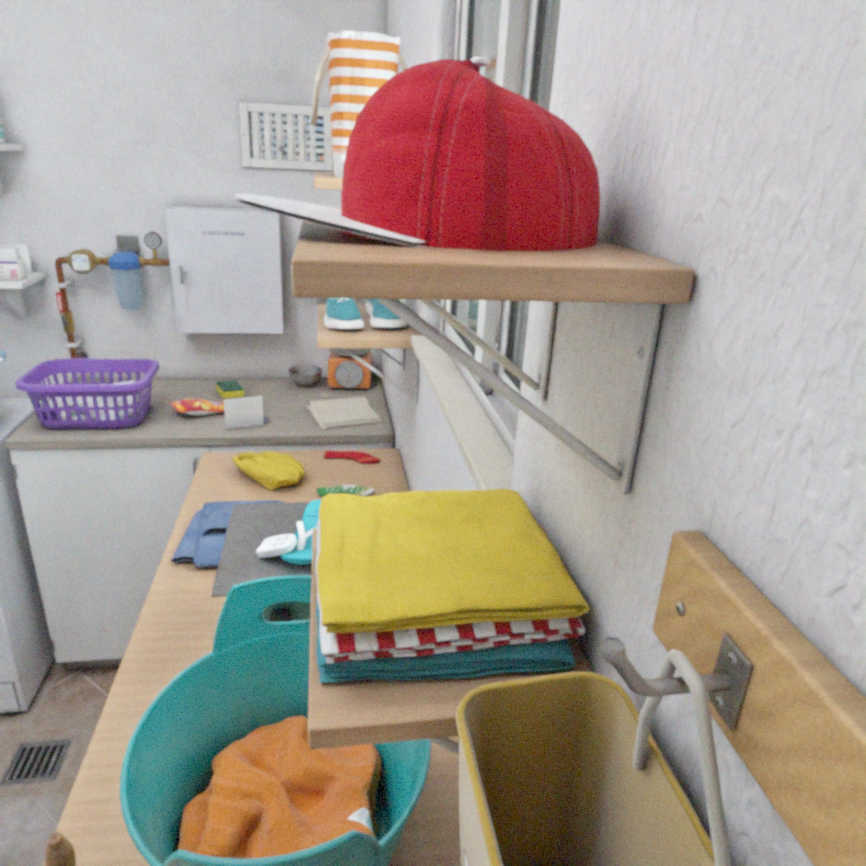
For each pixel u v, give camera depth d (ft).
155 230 7.222
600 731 1.516
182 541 4.525
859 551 0.864
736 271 1.112
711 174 1.179
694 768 1.267
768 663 0.952
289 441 6.473
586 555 1.780
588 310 1.738
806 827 0.882
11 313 7.322
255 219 6.979
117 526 6.581
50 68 6.507
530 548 1.859
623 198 1.525
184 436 6.317
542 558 1.821
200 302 7.220
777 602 1.024
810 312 0.944
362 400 7.243
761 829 1.072
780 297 1.006
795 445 0.979
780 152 1.001
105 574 6.767
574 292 1.198
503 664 1.685
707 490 1.208
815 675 0.879
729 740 1.049
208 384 7.707
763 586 1.057
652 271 1.206
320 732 1.513
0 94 6.526
